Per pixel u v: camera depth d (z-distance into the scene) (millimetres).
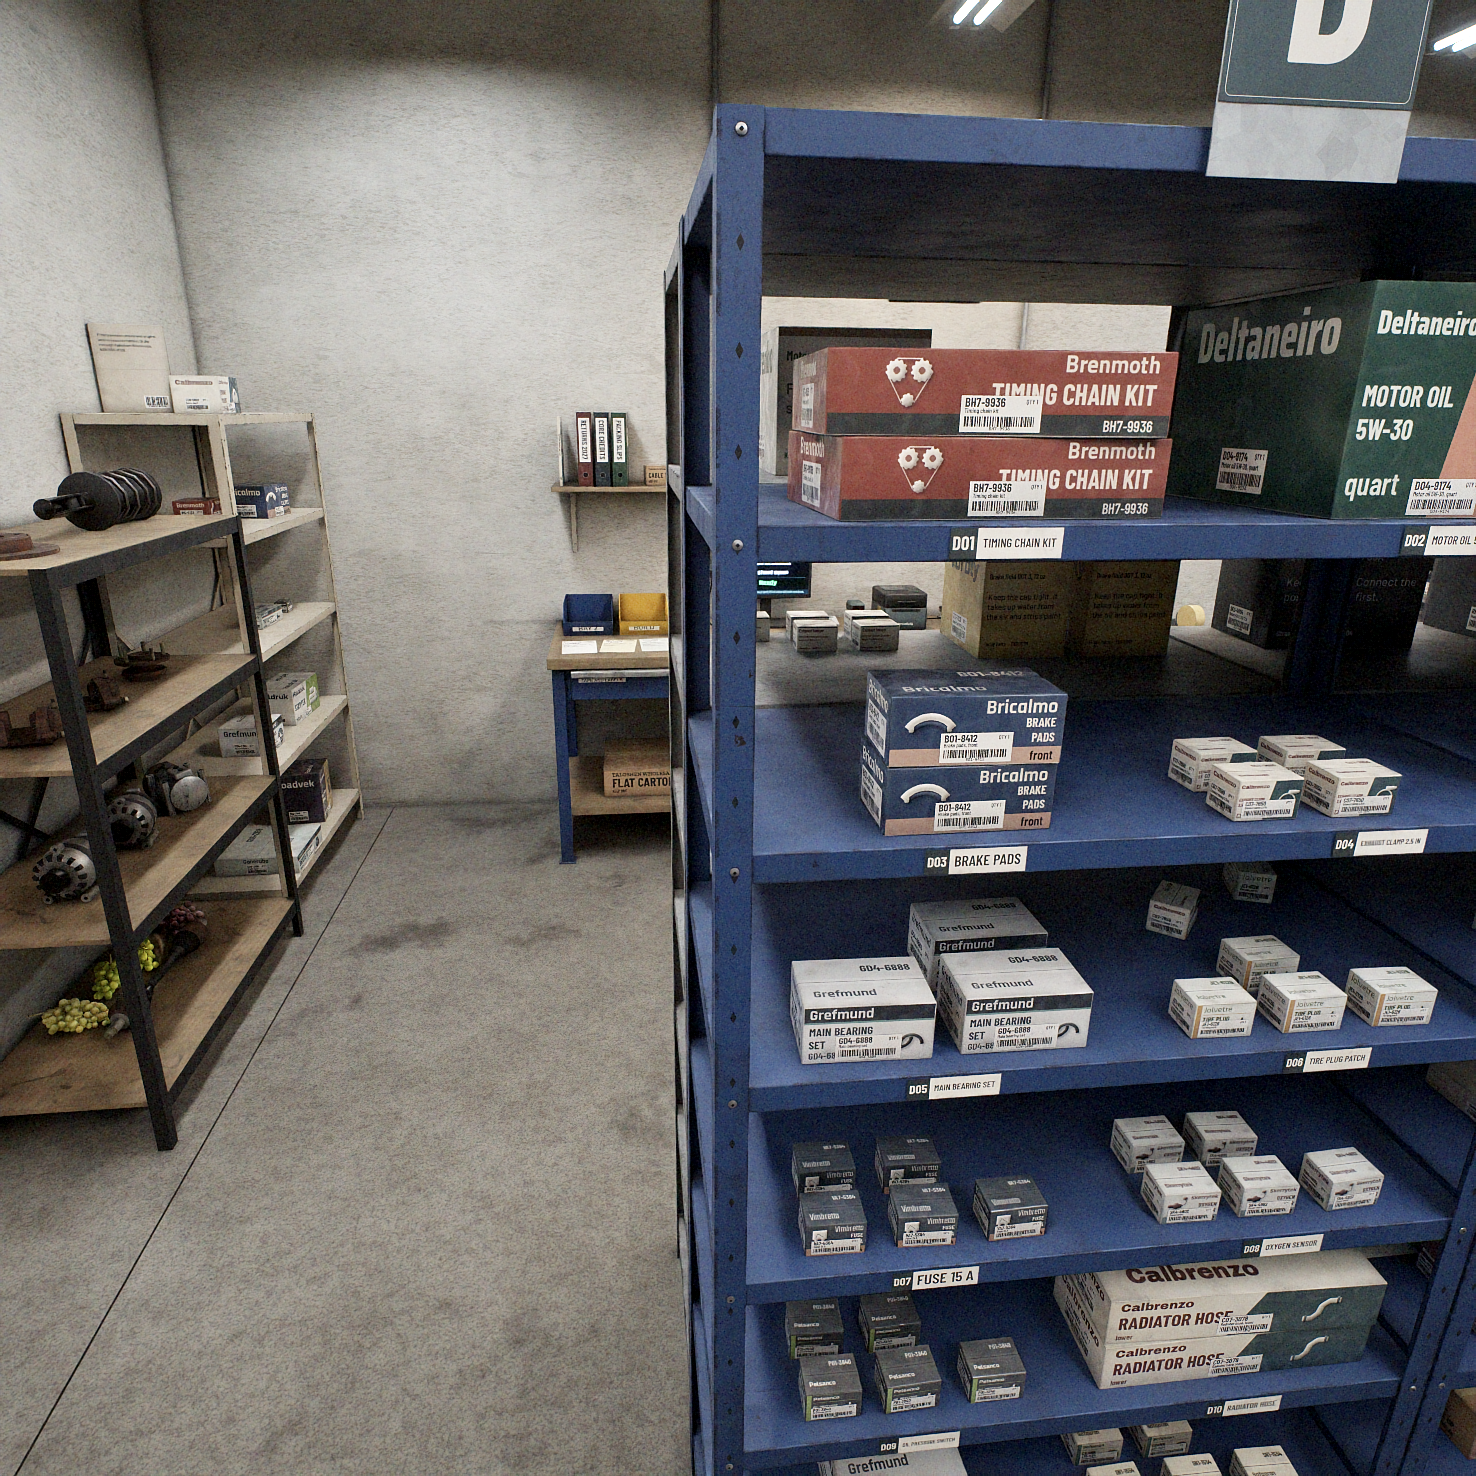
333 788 4573
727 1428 1120
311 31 3631
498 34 3702
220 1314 2042
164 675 2916
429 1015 3051
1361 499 877
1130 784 1068
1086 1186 1195
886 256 1179
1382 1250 1423
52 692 2734
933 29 3863
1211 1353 1218
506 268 3959
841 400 804
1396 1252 1420
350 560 4253
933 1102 1338
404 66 3700
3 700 2659
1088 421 824
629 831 4392
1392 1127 1299
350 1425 1823
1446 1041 1062
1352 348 845
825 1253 1091
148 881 2572
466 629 4407
